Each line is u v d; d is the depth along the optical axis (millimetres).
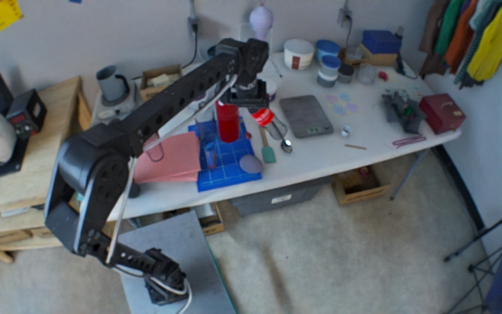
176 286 596
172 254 754
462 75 1131
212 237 1540
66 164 255
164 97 375
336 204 1670
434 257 1411
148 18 1039
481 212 1451
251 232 1564
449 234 1497
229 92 712
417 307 1226
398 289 1316
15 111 712
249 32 1255
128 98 1082
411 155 1908
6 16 666
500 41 814
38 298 1166
